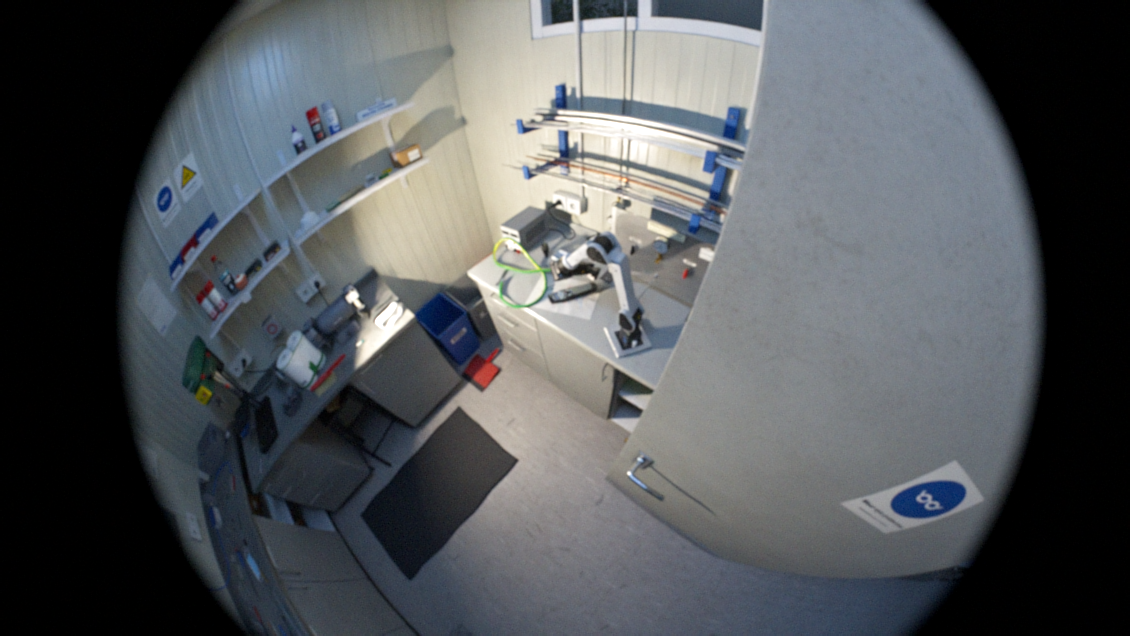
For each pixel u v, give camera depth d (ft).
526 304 3.860
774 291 0.573
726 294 0.691
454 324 5.731
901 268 0.289
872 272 0.351
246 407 1.993
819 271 0.455
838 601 1.797
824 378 0.565
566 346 4.090
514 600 3.177
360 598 2.001
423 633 2.271
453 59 3.568
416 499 4.368
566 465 5.062
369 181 3.528
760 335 0.675
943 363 0.239
